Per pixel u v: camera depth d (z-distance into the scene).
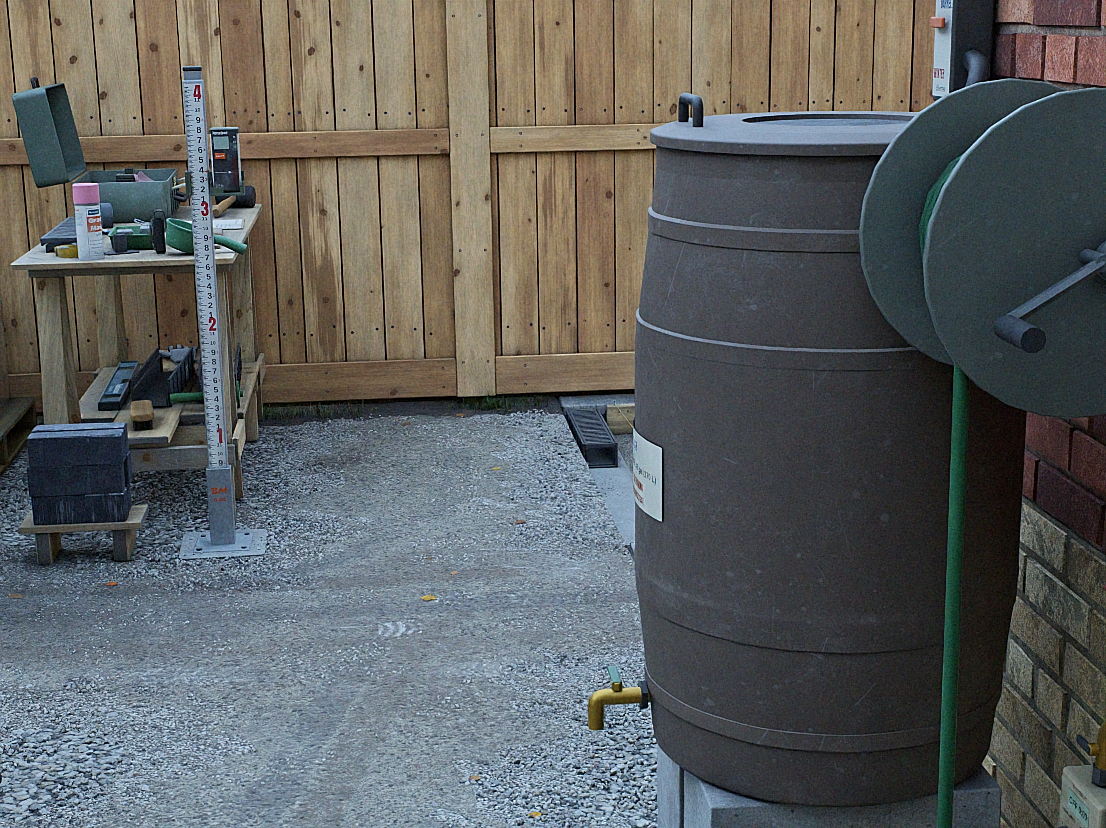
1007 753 2.569
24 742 3.345
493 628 3.910
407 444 5.576
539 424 5.823
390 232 5.914
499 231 5.960
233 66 5.722
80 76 5.677
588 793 3.088
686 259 2.080
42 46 5.642
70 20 5.631
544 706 3.473
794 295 1.992
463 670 3.664
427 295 5.983
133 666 3.716
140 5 5.642
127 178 5.629
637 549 2.282
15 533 4.701
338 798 3.078
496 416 5.944
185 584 4.241
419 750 3.271
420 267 5.955
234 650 3.799
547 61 5.830
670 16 5.838
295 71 5.748
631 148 5.916
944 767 1.847
